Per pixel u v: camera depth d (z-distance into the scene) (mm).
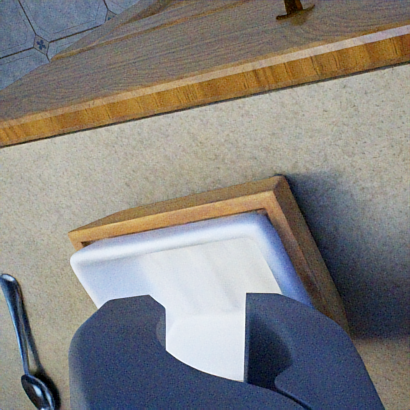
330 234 299
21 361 496
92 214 363
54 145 345
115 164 333
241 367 307
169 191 328
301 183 290
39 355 479
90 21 1420
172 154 313
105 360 160
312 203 294
